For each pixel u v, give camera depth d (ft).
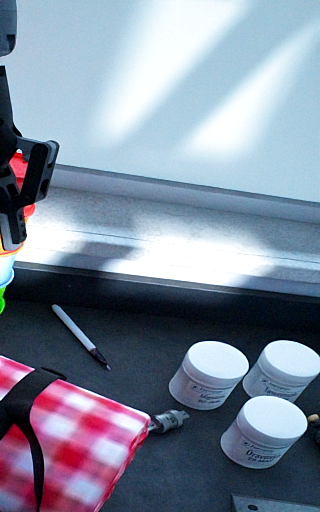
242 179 4.312
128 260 4.078
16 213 2.186
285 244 4.247
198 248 4.029
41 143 2.090
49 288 4.092
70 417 2.749
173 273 4.168
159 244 3.977
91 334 4.070
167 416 3.626
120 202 4.201
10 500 2.610
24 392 2.775
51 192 4.125
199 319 4.345
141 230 4.039
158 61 3.763
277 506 3.404
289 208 4.401
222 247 4.086
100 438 2.707
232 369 3.713
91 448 2.672
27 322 4.031
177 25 3.638
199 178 4.287
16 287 4.070
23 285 4.063
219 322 4.374
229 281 4.241
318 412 4.000
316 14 3.645
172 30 3.654
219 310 4.303
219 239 4.138
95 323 4.143
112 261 4.075
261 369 3.873
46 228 3.865
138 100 3.910
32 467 2.621
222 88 3.893
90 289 4.118
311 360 3.896
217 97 3.928
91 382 3.804
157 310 4.269
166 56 3.747
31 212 3.314
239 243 4.152
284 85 3.905
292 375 3.783
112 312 4.244
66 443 2.670
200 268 4.056
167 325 4.263
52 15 3.562
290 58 3.799
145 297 4.189
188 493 3.418
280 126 4.078
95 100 3.894
